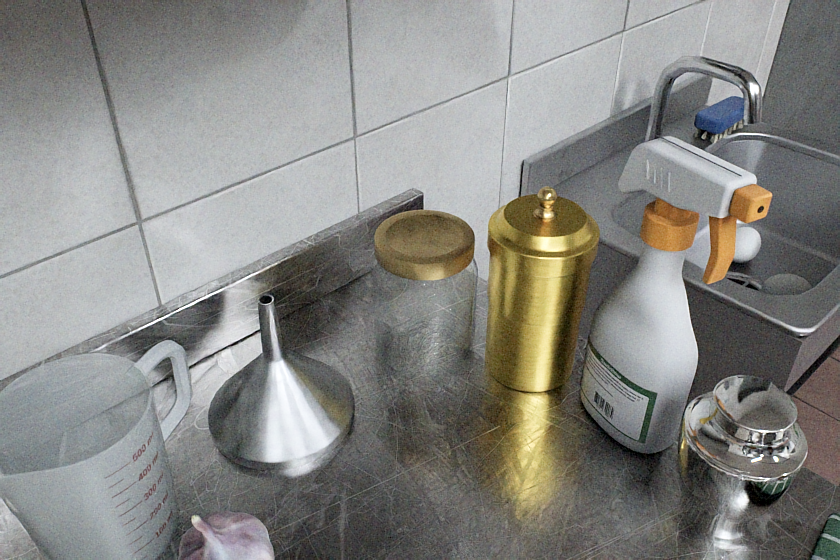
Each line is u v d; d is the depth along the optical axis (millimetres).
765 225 1071
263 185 621
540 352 575
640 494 523
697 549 488
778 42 1218
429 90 708
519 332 568
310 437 543
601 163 953
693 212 472
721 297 737
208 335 624
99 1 470
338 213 695
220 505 516
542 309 549
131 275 571
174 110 537
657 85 911
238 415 545
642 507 514
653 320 496
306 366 561
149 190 550
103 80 495
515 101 806
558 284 536
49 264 522
